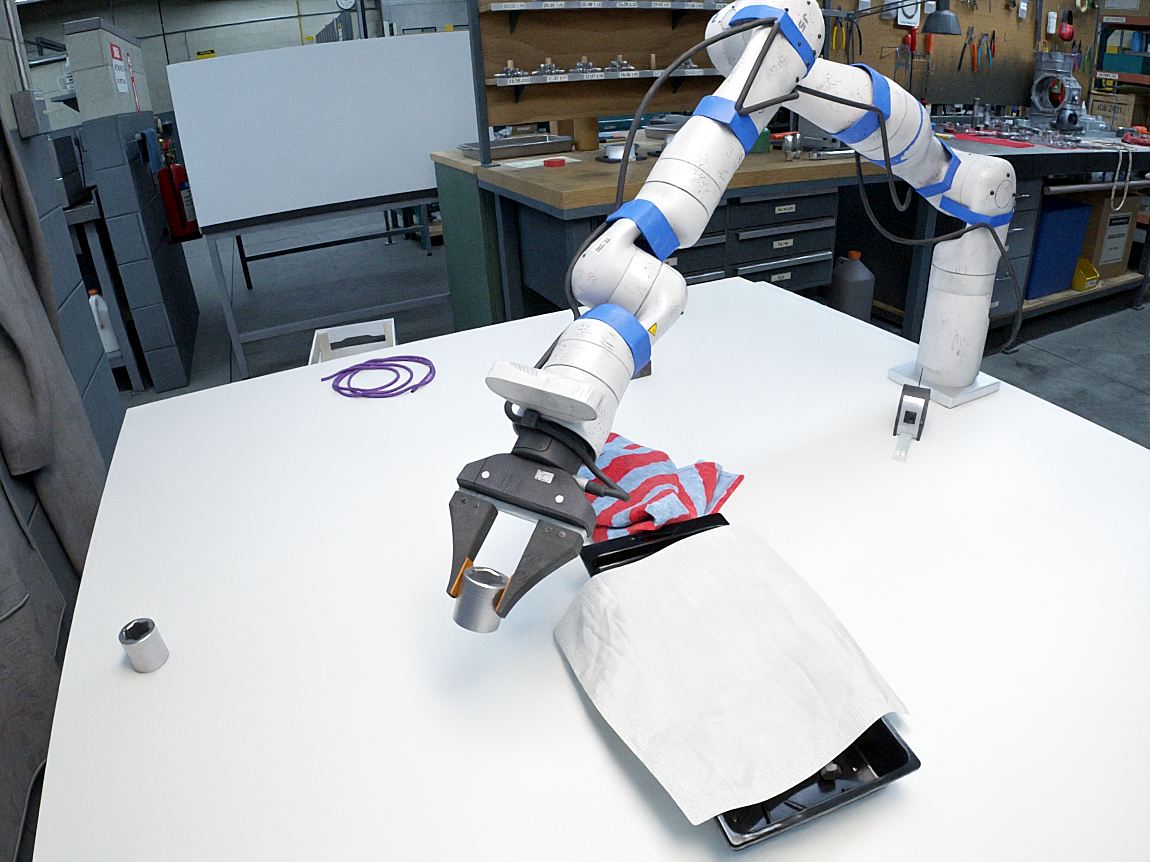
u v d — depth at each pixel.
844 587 0.652
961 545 0.693
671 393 1.043
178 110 2.435
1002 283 2.677
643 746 0.462
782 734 0.496
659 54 2.306
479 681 0.574
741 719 0.505
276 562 0.724
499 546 0.737
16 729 0.721
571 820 0.457
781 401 1.003
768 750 0.485
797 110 0.747
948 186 0.872
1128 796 0.419
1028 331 3.142
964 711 0.510
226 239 5.990
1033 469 0.809
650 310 0.601
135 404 2.876
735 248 2.026
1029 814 0.423
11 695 0.719
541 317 1.369
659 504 0.664
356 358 1.231
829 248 2.195
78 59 2.285
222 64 2.433
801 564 0.686
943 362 0.972
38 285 1.070
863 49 2.923
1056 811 0.421
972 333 0.941
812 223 2.081
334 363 1.216
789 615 0.561
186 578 0.702
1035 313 2.918
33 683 0.749
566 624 0.602
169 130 10.022
